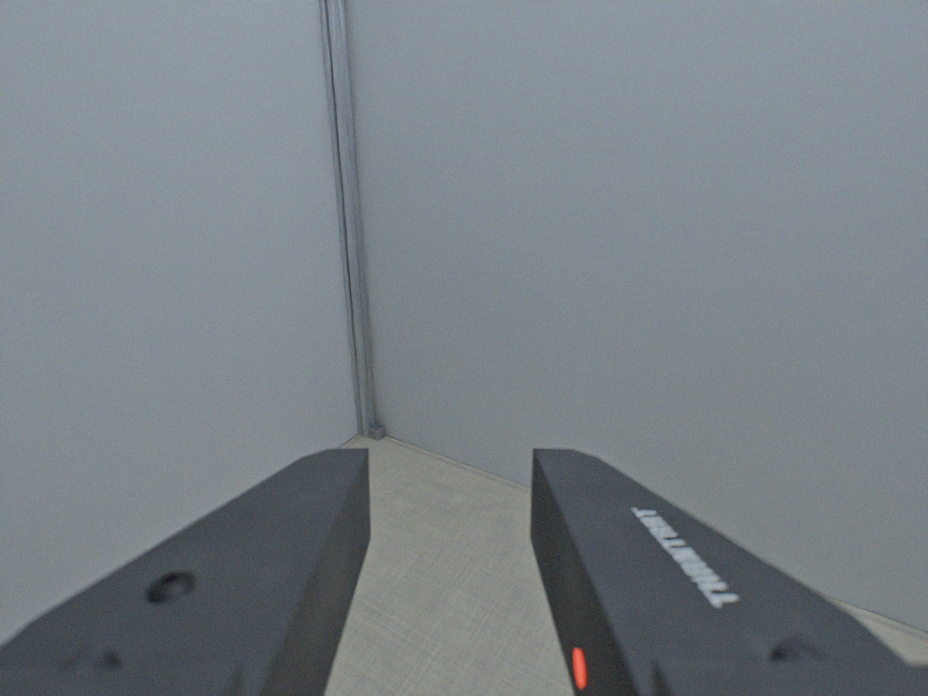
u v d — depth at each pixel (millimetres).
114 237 387
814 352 408
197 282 457
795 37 347
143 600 65
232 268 486
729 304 429
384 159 560
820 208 373
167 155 410
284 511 88
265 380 553
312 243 572
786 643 51
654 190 428
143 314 419
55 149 343
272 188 508
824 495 443
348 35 528
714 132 391
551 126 453
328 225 589
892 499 417
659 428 502
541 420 574
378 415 720
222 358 497
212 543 78
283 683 59
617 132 427
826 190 368
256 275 513
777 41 353
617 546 78
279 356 564
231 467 536
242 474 551
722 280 425
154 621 61
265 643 57
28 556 380
